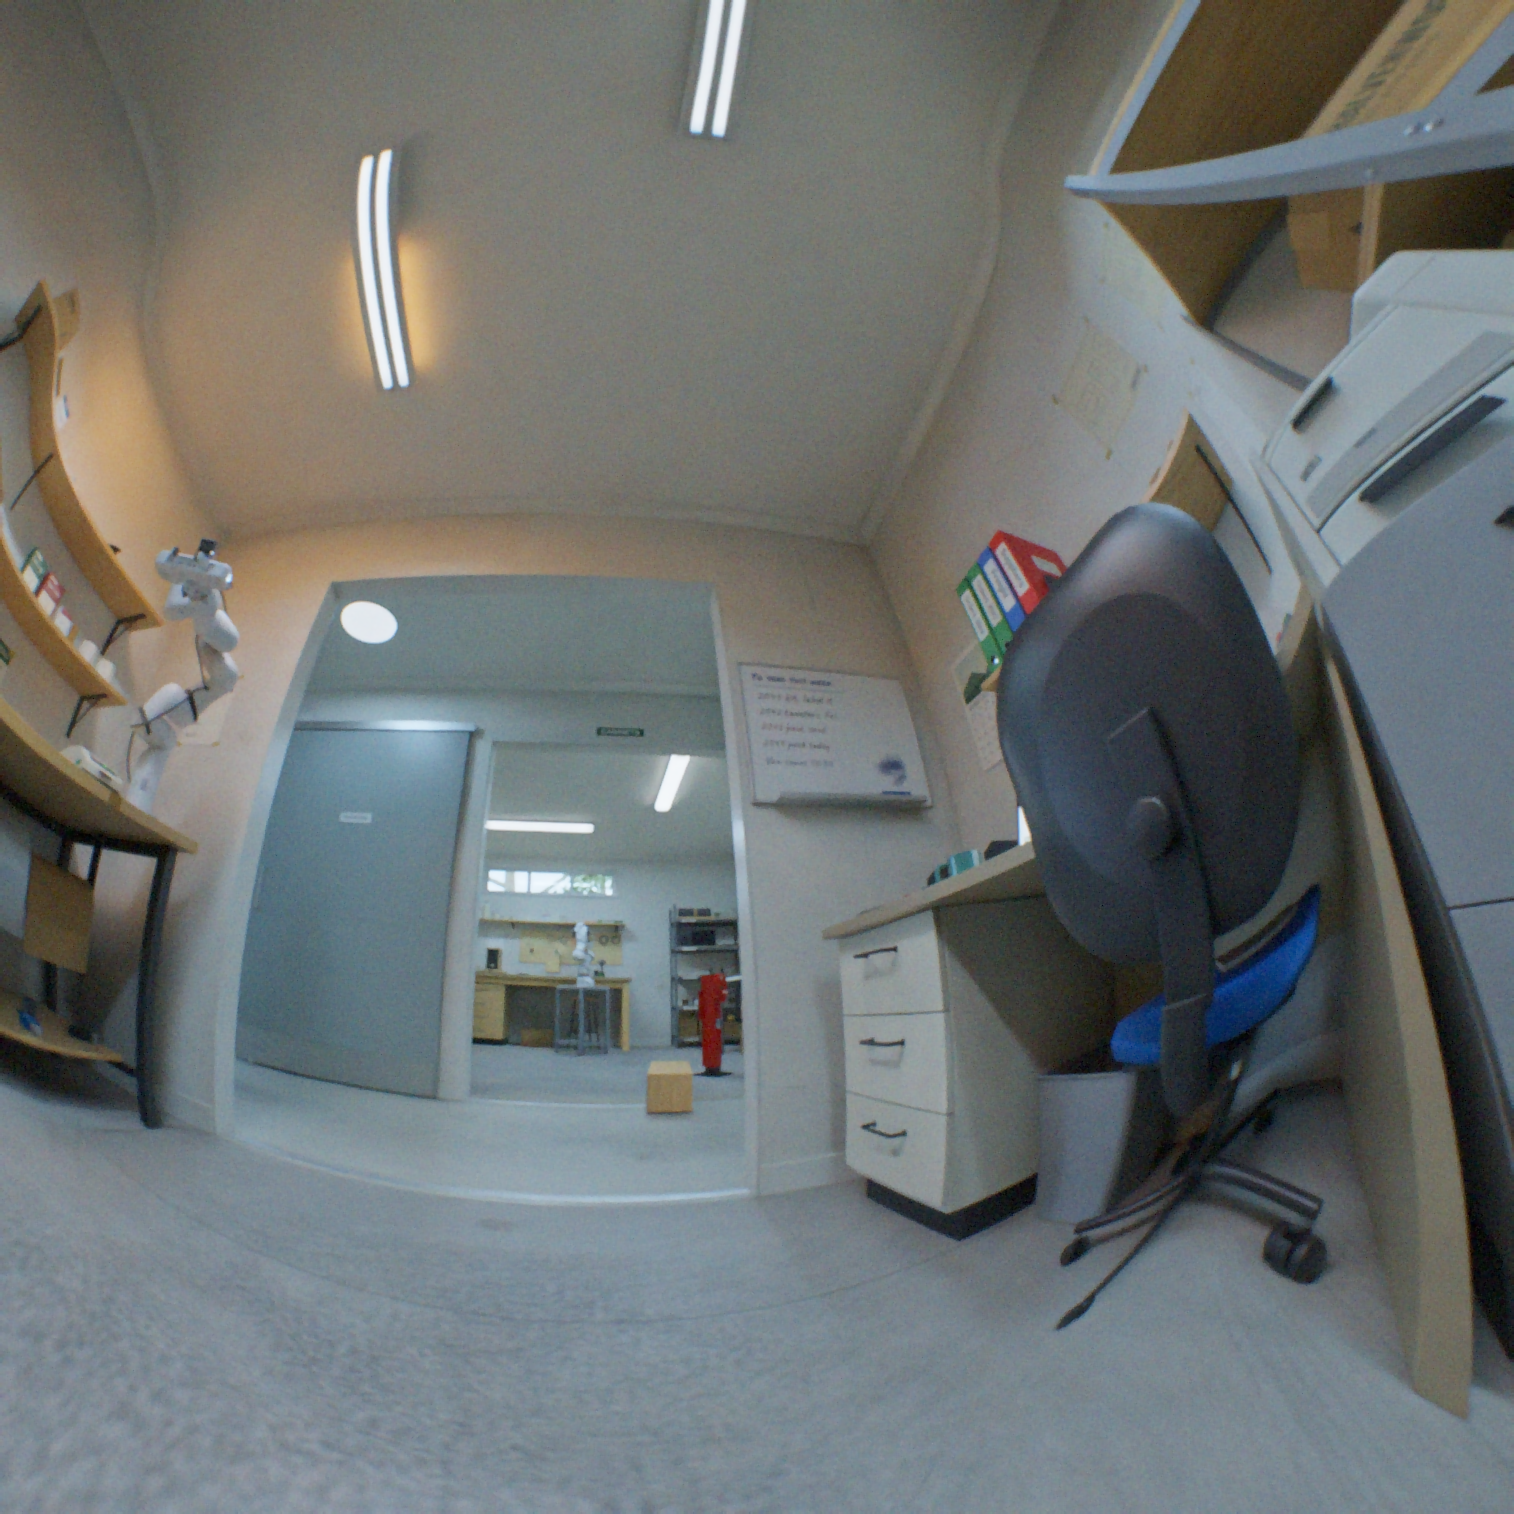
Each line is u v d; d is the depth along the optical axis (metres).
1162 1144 0.405
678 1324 0.503
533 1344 0.431
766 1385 0.289
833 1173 1.099
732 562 2.007
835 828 1.543
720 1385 0.309
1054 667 0.414
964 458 1.365
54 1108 0.431
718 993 3.626
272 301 0.969
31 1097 0.336
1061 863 0.422
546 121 0.423
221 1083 1.097
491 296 1.196
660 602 2.669
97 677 1.115
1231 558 0.385
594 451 1.834
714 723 3.314
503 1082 2.976
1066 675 0.399
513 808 5.453
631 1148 1.615
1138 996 0.691
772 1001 1.317
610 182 0.785
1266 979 0.119
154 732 1.123
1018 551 0.969
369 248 0.871
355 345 1.279
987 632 1.097
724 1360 0.380
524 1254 0.760
